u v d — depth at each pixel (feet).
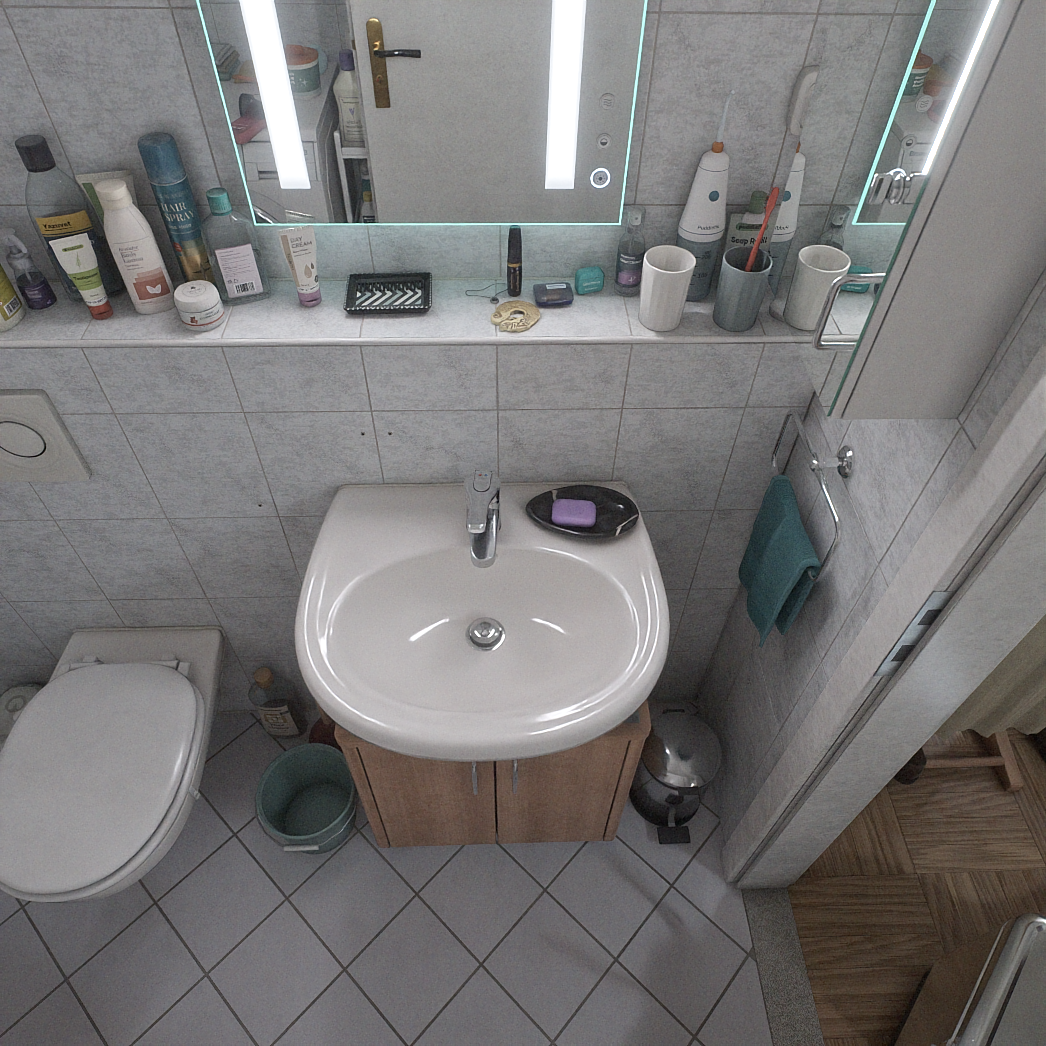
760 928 5.436
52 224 3.538
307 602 3.892
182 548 4.827
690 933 5.409
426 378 3.886
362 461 4.308
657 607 3.912
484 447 4.261
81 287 3.640
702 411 4.118
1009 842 5.857
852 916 5.500
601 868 5.682
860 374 2.636
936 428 2.937
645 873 5.665
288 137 3.368
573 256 3.991
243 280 3.788
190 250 3.690
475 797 4.876
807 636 4.191
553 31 3.096
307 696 6.293
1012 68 1.913
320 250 3.916
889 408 2.750
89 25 3.136
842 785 4.184
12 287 3.684
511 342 3.736
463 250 3.944
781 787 4.466
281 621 5.466
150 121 3.422
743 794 5.334
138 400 3.925
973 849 5.818
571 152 3.460
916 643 3.159
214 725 6.359
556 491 4.367
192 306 3.616
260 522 4.663
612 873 5.660
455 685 3.960
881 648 3.277
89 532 4.677
